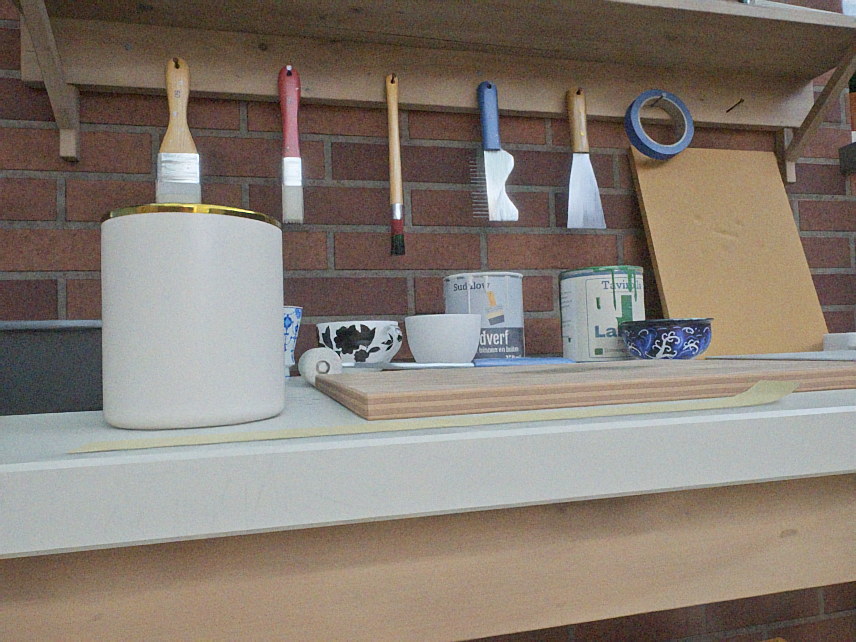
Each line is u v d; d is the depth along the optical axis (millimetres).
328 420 267
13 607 220
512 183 878
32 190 733
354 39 806
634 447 226
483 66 851
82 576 226
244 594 239
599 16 771
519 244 876
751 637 931
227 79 770
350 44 809
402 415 262
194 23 754
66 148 726
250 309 266
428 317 605
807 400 279
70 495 182
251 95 780
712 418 236
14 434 256
